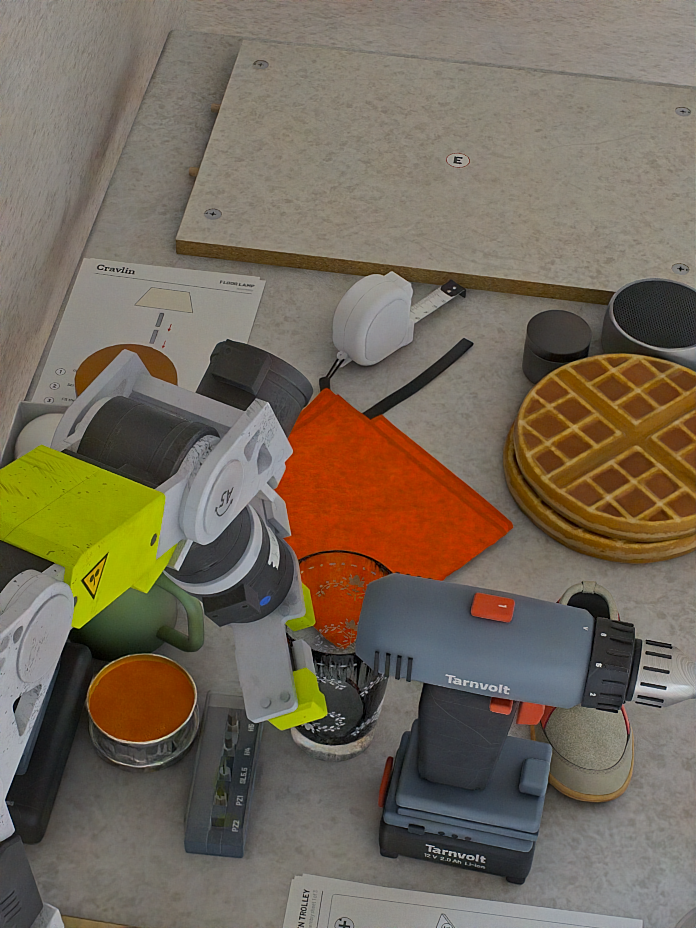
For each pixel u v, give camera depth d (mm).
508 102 1563
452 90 1573
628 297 1351
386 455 1264
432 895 1027
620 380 1285
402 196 1463
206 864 1038
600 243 1429
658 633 1170
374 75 1585
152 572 818
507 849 1015
